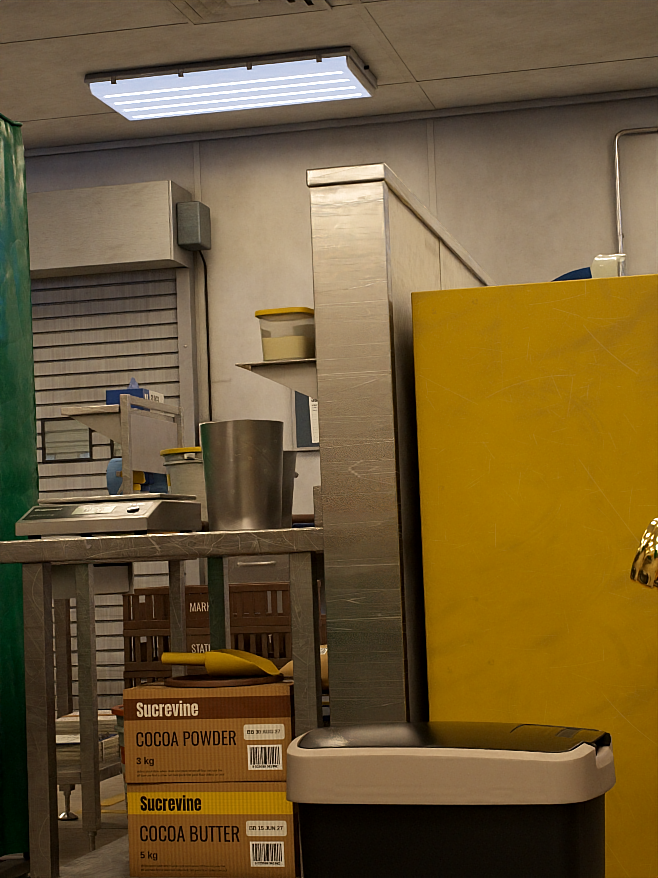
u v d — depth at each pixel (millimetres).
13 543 3004
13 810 3548
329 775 2095
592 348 2833
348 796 2084
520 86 8201
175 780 2979
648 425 2806
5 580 3587
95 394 8865
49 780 3007
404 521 2906
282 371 2949
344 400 2858
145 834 2990
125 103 7900
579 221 8402
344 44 7419
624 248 8345
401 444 2916
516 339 2863
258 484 2967
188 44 7333
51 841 3002
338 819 2103
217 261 8813
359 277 2863
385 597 2825
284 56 7498
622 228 8353
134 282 8857
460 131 8560
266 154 8784
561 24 7261
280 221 8748
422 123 8607
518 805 2038
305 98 7936
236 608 6219
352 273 2866
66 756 4829
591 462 2824
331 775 2094
